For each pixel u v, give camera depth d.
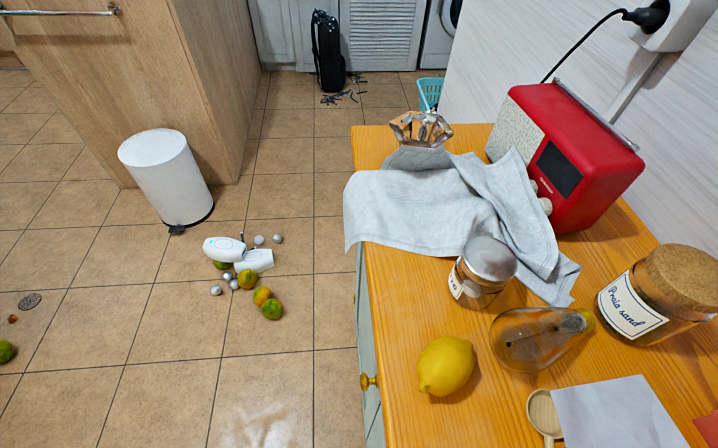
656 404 0.327
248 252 1.384
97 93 1.285
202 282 1.352
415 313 0.381
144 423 1.032
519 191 0.455
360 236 0.455
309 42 2.350
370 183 0.506
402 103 2.287
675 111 0.450
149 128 1.422
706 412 0.325
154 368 1.135
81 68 1.209
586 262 0.435
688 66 0.431
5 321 1.221
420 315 0.380
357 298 0.998
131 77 1.249
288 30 2.271
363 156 0.559
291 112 2.167
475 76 1.051
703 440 0.310
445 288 0.403
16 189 1.644
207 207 1.548
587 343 0.365
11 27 1.091
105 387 1.092
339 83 2.283
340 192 1.711
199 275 1.372
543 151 0.421
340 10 2.204
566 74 0.651
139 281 1.344
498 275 0.331
